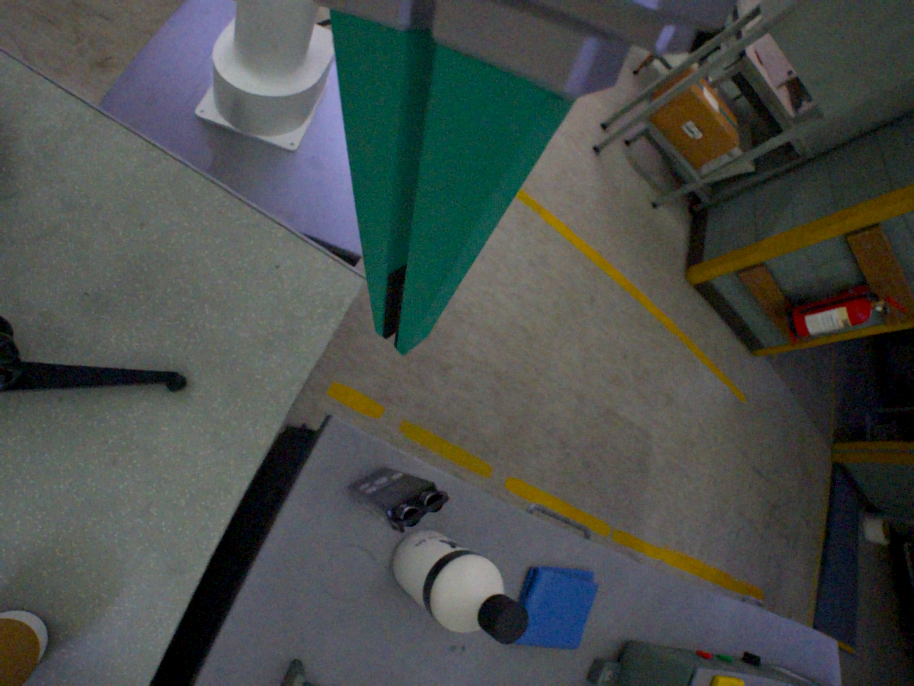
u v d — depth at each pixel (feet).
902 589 10.493
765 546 6.307
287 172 1.466
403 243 0.394
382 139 0.300
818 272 4.712
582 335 4.953
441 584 0.888
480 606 0.805
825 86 3.337
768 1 3.317
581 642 1.385
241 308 0.934
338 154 1.571
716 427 5.960
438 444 3.881
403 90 0.262
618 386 5.074
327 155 1.549
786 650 2.120
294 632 0.999
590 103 6.115
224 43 1.189
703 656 1.398
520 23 0.176
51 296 0.744
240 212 0.971
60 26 2.930
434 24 0.206
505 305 4.525
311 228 1.469
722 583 5.512
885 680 8.319
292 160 1.483
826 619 7.322
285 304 0.981
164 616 0.725
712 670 1.140
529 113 0.212
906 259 3.756
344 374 3.626
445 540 1.086
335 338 3.651
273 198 1.426
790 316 5.155
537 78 0.189
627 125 5.224
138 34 3.254
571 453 4.549
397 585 1.150
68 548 0.669
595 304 5.159
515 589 1.311
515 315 4.559
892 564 10.527
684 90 4.486
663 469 5.205
